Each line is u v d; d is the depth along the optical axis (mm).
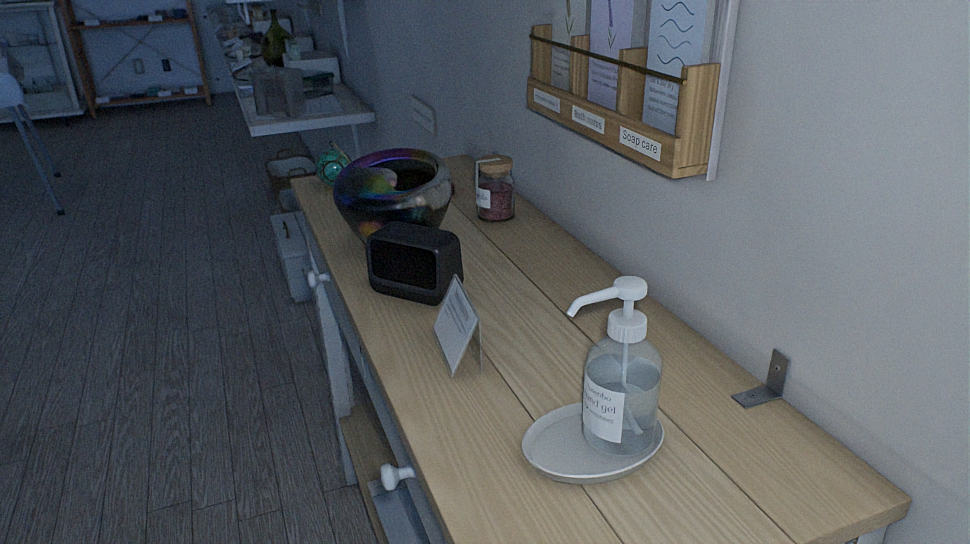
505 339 869
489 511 616
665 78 738
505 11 1229
